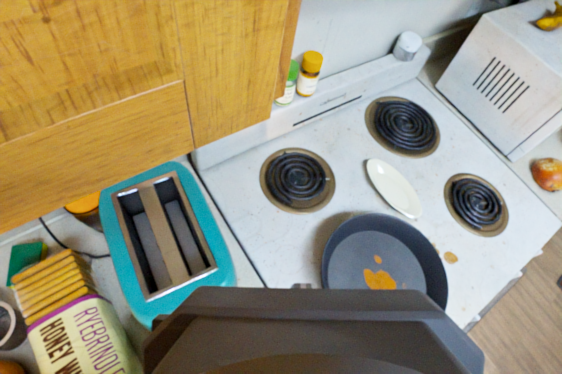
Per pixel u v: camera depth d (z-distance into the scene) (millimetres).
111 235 445
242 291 123
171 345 108
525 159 895
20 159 134
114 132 154
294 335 93
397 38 877
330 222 714
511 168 873
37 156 138
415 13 827
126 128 156
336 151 815
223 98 179
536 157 906
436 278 634
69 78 127
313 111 806
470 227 750
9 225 159
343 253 661
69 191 166
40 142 133
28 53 107
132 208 522
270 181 730
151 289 447
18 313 515
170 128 174
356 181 777
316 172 759
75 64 123
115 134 155
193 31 135
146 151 178
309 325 99
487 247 734
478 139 907
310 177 752
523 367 1481
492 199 791
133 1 118
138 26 127
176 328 107
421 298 114
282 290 125
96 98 135
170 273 430
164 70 146
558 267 1785
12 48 102
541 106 740
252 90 188
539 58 702
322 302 112
